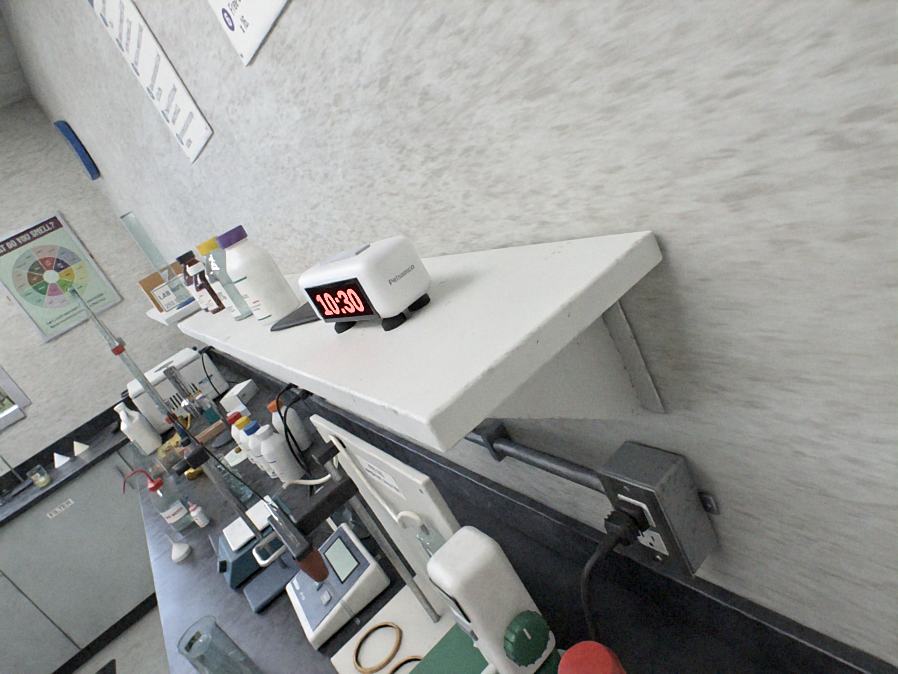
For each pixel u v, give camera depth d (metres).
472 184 0.533
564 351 0.466
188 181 1.410
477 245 0.587
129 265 3.401
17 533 2.676
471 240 0.590
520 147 0.456
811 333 0.355
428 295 0.521
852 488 0.401
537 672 0.497
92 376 3.318
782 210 0.324
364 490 0.854
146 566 2.983
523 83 0.415
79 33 1.388
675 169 0.362
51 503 2.746
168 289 1.832
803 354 0.368
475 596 0.452
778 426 0.420
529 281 0.423
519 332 0.348
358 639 0.894
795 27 0.268
